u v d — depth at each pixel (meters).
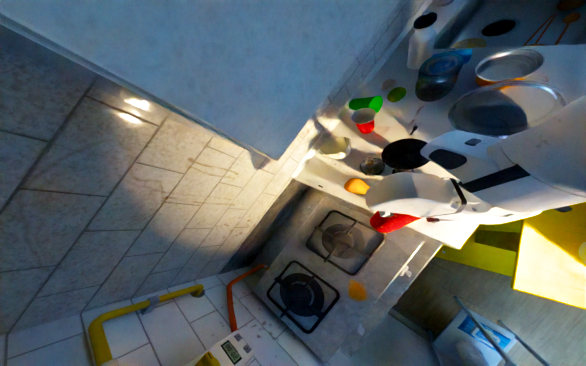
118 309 0.457
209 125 0.104
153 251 0.500
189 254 0.606
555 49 0.543
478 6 0.853
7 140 0.241
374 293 0.582
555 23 0.726
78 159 0.298
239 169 0.552
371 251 0.621
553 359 0.875
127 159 0.344
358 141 0.727
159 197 0.427
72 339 0.400
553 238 0.492
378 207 0.255
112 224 0.389
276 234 0.959
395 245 0.597
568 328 0.883
